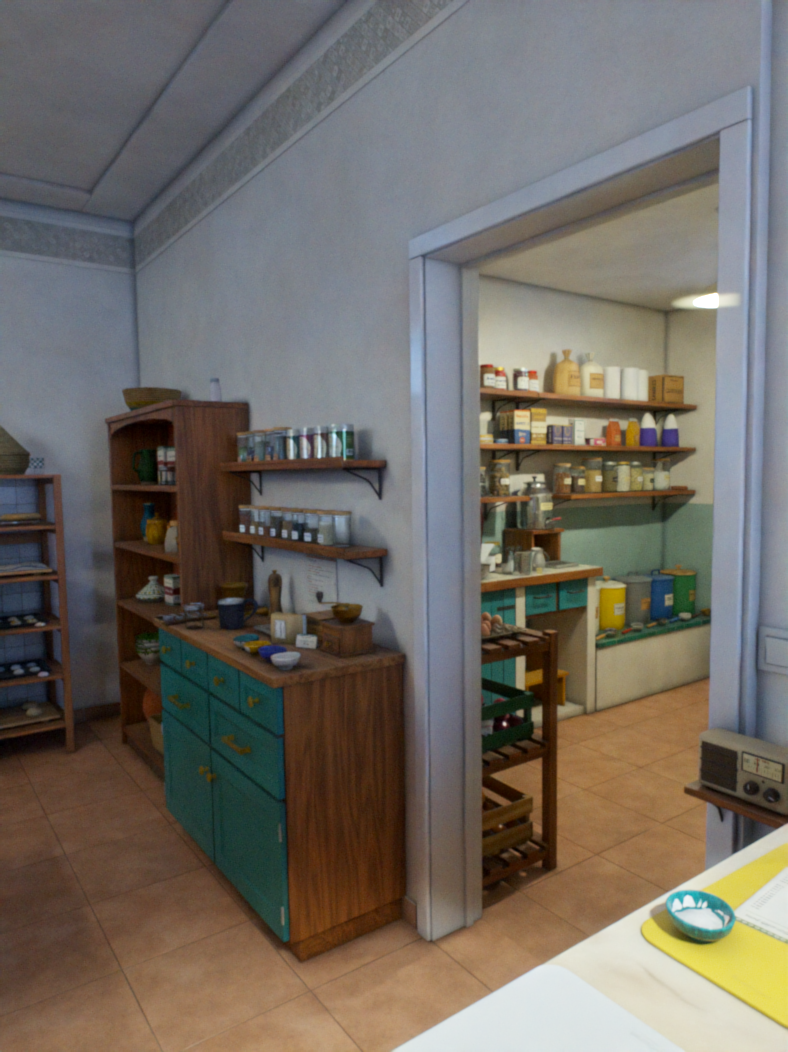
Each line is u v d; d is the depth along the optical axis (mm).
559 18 1628
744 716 1366
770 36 1285
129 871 2652
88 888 2544
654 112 1448
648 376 5101
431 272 2086
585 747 3796
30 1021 1917
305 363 2681
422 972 2093
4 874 2640
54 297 4089
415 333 2105
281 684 2014
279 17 2400
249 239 3014
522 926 2300
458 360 2161
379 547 2348
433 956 2163
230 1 2334
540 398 4292
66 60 2667
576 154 1612
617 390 4765
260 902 2205
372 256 2287
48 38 2531
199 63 2661
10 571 3680
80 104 2985
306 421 2700
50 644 4143
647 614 4819
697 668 4954
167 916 2376
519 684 3966
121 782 3434
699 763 1357
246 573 3148
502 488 4207
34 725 3776
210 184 3312
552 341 4652
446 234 1966
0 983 2065
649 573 5378
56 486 3694
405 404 2189
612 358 5001
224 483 3067
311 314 2624
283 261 2778
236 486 3099
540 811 3084
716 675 1393
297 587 2836
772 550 1341
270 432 2710
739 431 1329
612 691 4433
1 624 3792
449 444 2160
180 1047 1826
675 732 3994
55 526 3708
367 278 2317
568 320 4727
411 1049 601
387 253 2220
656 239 3656
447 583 2185
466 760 2254
